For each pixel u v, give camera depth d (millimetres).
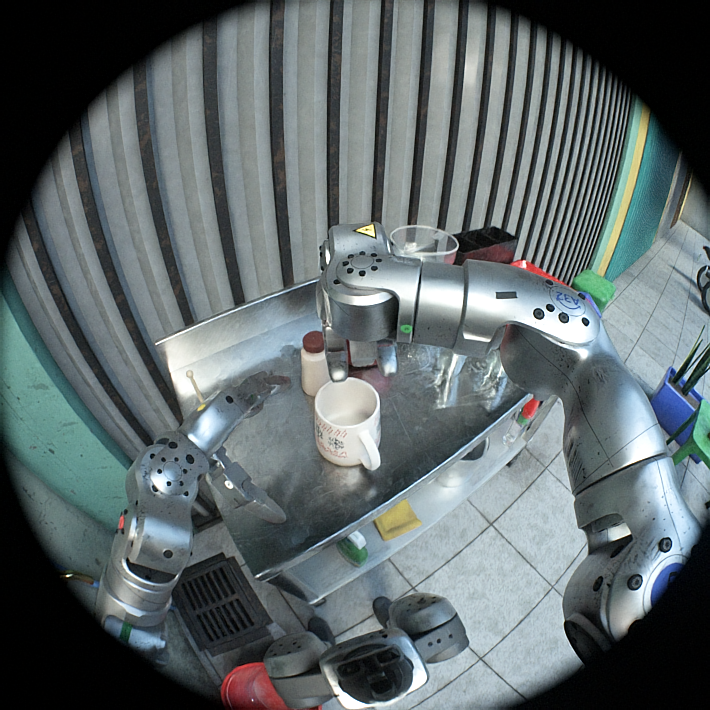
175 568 174
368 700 228
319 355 523
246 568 988
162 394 678
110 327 530
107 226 427
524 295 191
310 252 742
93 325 511
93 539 613
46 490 497
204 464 244
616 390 148
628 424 133
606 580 94
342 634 838
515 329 208
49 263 354
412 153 700
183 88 345
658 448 120
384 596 950
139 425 680
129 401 660
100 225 394
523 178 1006
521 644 764
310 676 297
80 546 525
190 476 224
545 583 936
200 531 1070
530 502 1204
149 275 531
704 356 1155
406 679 250
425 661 328
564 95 824
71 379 526
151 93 326
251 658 729
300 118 522
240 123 466
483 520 1160
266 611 875
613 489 122
